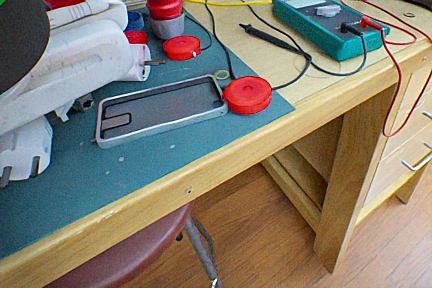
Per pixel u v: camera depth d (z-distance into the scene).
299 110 0.299
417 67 0.419
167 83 0.337
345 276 0.897
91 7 0.196
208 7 0.541
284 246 0.972
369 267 0.918
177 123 0.272
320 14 0.422
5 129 0.205
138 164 0.240
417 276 0.897
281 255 0.948
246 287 0.875
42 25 0.155
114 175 0.231
